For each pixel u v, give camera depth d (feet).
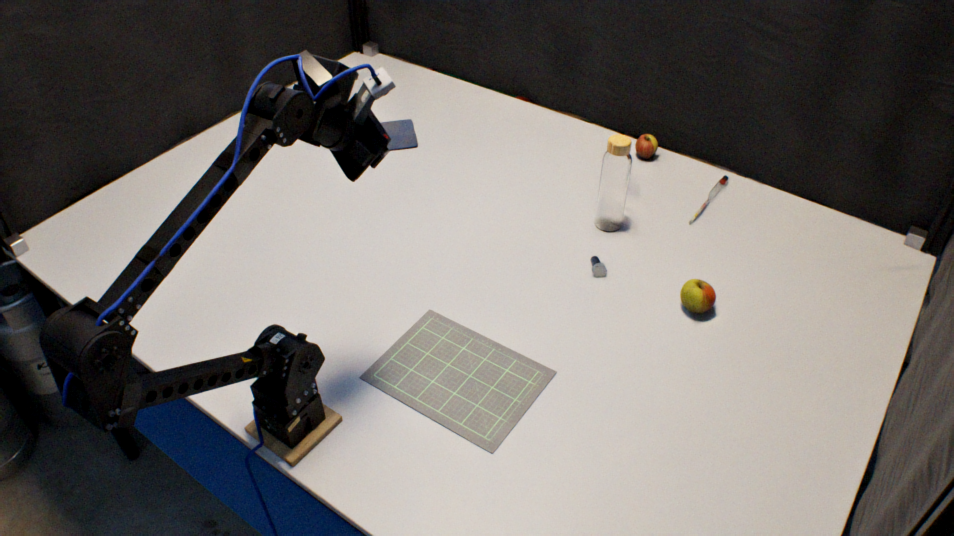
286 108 3.046
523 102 7.009
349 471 3.927
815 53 5.115
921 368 3.668
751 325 4.729
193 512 6.883
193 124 6.576
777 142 5.688
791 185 5.821
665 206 5.724
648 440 4.061
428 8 7.144
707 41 5.595
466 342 4.635
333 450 4.031
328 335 4.700
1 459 6.970
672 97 6.064
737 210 5.680
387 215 5.662
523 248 5.346
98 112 5.736
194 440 6.621
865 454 3.947
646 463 3.946
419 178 6.041
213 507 6.929
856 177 5.432
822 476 3.850
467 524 3.684
